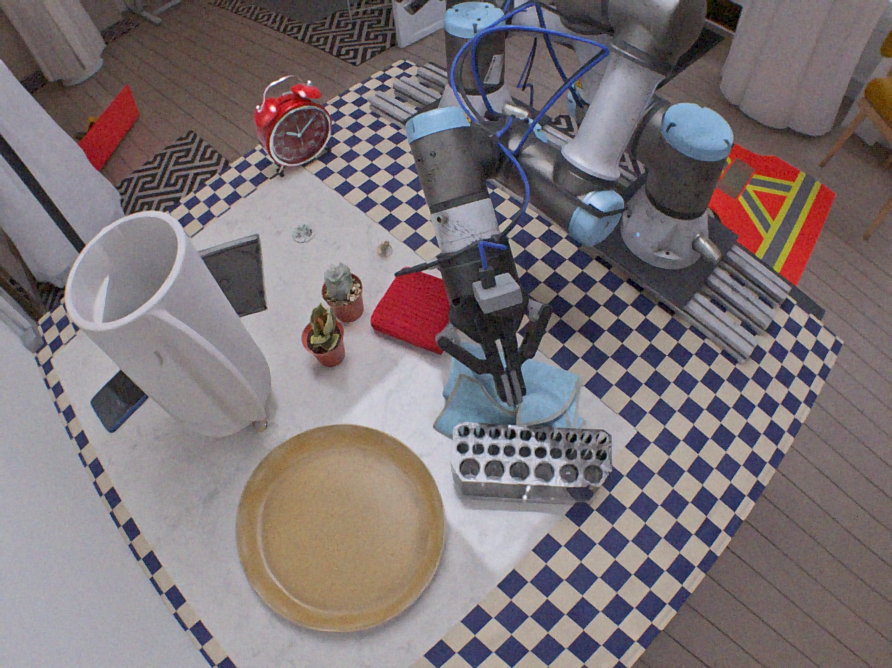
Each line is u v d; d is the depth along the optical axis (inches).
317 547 23.78
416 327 27.81
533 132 23.00
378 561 23.36
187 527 24.63
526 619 21.98
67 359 29.85
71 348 30.24
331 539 23.95
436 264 21.08
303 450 25.90
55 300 69.03
